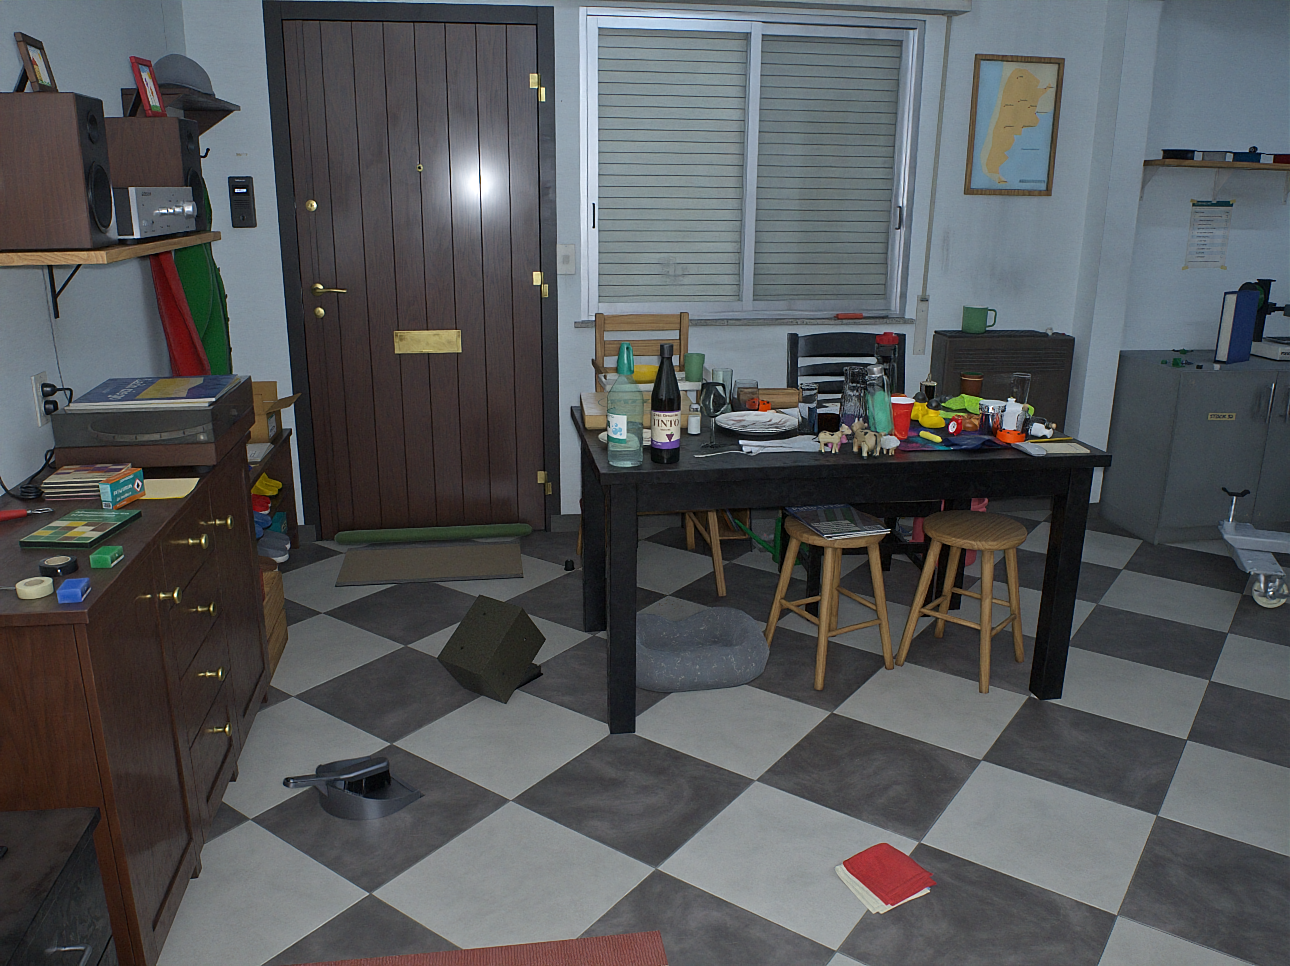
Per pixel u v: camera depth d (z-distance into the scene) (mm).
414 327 4046
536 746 2690
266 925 2012
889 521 3861
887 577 3885
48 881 1377
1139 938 1986
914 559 3598
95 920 1538
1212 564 4034
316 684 3011
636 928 2023
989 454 2707
